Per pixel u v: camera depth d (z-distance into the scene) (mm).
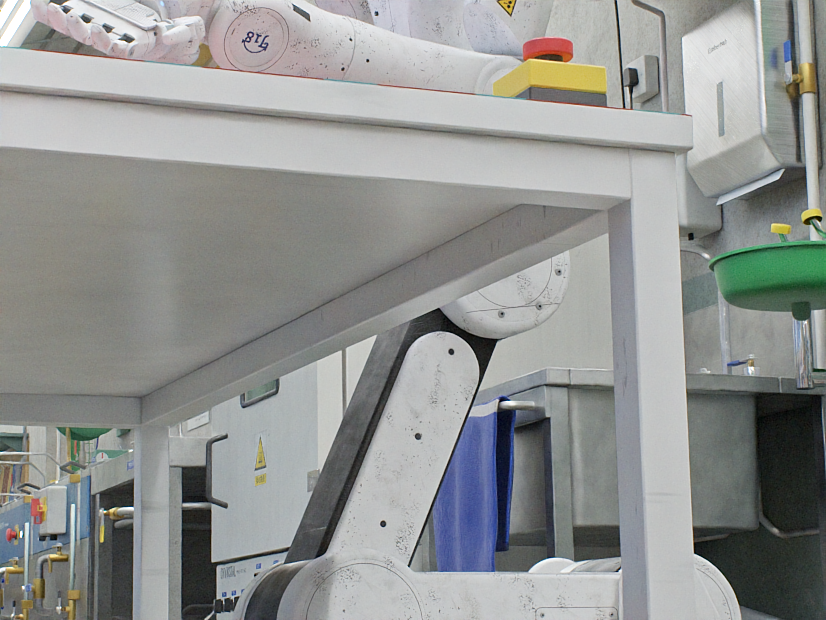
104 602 5242
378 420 2089
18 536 6202
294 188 1604
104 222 1712
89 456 16077
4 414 2707
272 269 1923
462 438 3532
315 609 1978
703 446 3533
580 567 2266
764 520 3743
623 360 1489
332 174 1402
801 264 3260
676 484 1461
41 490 5635
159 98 1352
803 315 3365
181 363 2490
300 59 1900
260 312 2150
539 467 3515
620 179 1490
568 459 3390
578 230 1593
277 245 1816
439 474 2092
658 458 1460
